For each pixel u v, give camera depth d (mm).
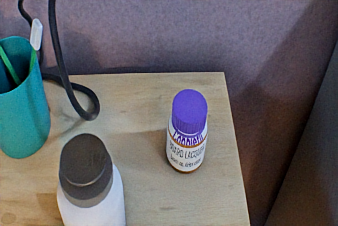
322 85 498
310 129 540
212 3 441
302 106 572
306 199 553
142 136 430
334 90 463
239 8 448
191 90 379
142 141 427
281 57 504
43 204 376
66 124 433
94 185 293
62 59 333
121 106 452
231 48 488
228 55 495
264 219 803
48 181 391
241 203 390
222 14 453
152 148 422
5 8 419
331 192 472
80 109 373
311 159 537
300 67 518
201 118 360
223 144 430
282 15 458
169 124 384
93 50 473
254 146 628
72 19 440
